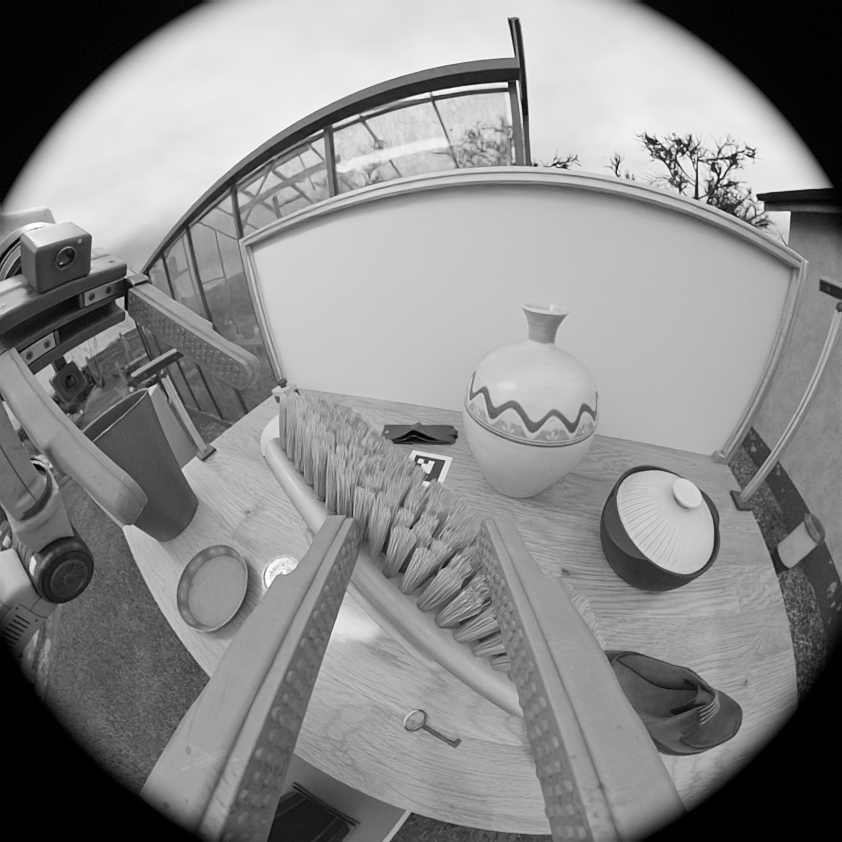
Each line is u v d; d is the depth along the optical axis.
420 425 0.648
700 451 0.468
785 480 0.655
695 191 5.676
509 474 0.382
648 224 0.285
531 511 0.440
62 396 0.065
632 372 0.470
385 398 0.802
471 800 0.081
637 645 0.202
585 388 0.318
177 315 0.085
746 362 0.297
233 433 0.720
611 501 0.314
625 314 0.412
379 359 0.724
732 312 0.271
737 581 0.193
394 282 0.572
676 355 0.396
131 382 3.728
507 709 0.054
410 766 0.128
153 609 0.670
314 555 0.063
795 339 0.555
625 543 0.255
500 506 0.458
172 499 0.386
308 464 0.109
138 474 0.306
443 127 1.237
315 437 0.106
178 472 0.426
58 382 0.060
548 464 0.341
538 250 0.418
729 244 0.203
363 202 0.465
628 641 0.213
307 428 0.105
